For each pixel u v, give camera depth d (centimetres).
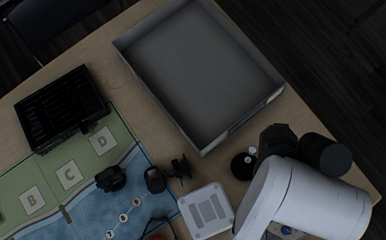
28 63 201.4
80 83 110.7
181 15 118.8
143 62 114.9
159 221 101.4
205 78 112.4
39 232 101.9
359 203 38.4
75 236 101.2
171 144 107.6
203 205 87.5
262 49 196.2
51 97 108.5
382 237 166.2
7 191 105.7
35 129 106.6
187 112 109.7
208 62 113.8
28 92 114.5
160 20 116.6
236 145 106.5
